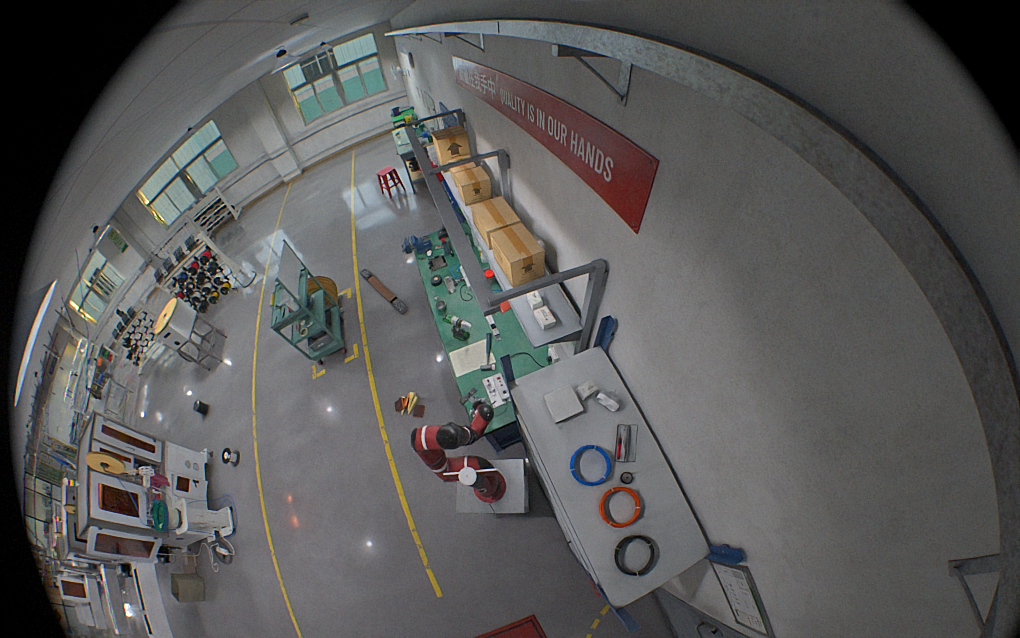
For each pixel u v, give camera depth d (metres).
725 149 0.392
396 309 3.325
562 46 0.363
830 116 0.186
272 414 2.838
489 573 2.343
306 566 2.254
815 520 0.501
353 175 4.716
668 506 1.079
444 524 2.492
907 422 0.258
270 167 4.486
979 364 0.077
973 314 0.075
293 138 4.250
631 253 0.854
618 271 0.972
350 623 2.082
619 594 0.962
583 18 0.409
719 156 0.414
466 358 2.158
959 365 0.151
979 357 0.076
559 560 2.390
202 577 1.975
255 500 2.456
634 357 1.127
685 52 0.201
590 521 1.065
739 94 0.193
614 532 1.049
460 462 1.548
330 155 5.254
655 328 0.914
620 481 1.118
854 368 0.344
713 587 1.110
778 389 0.536
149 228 2.866
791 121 0.164
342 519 2.463
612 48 0.285
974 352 0.081
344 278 3.556
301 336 2.602
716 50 0.256
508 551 2.417
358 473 2.635
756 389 0.601
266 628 1.908
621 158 0.659
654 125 0.502
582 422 1.203
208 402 2.881
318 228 4.066
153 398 2.890
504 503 1.831
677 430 1.023
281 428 2.779
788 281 0.418
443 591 2.270
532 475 2.661
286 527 2.383
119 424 1.145
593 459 1.150
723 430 0.772
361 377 3.006
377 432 2.788
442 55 1.445
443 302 2.295
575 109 0.693
